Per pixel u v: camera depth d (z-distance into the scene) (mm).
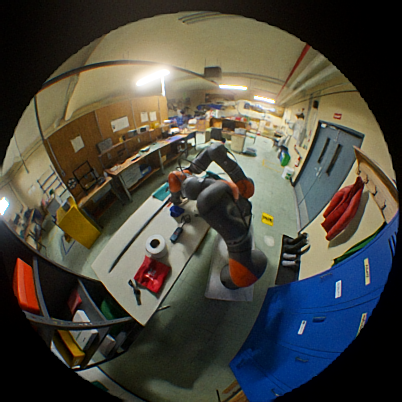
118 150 1888
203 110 6815
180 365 520
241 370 301
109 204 1934
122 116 1569
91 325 196
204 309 1089
